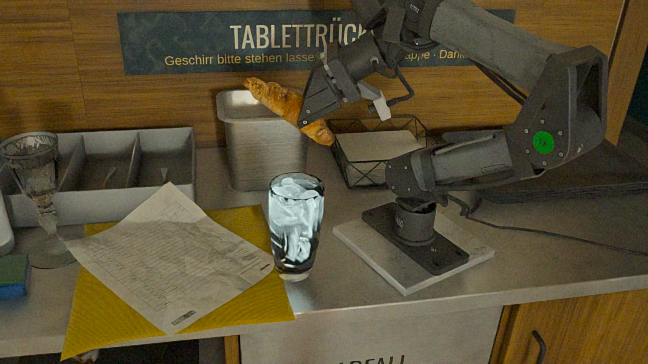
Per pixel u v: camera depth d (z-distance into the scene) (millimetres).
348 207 1025
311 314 787
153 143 1149
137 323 751
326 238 938
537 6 1189
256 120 977
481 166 734
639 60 1309
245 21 1089
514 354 928
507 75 669
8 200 899
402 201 873
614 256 919
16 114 1101
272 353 852
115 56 1082
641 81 3757
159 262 865
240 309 782
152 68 1100
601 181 1102
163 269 851
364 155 1123
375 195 1065
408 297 817
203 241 916
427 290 832
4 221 852
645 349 991
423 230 878
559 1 1192
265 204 1024
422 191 833
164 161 1149
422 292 827
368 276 856
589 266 893
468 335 913
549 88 609
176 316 764
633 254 925
